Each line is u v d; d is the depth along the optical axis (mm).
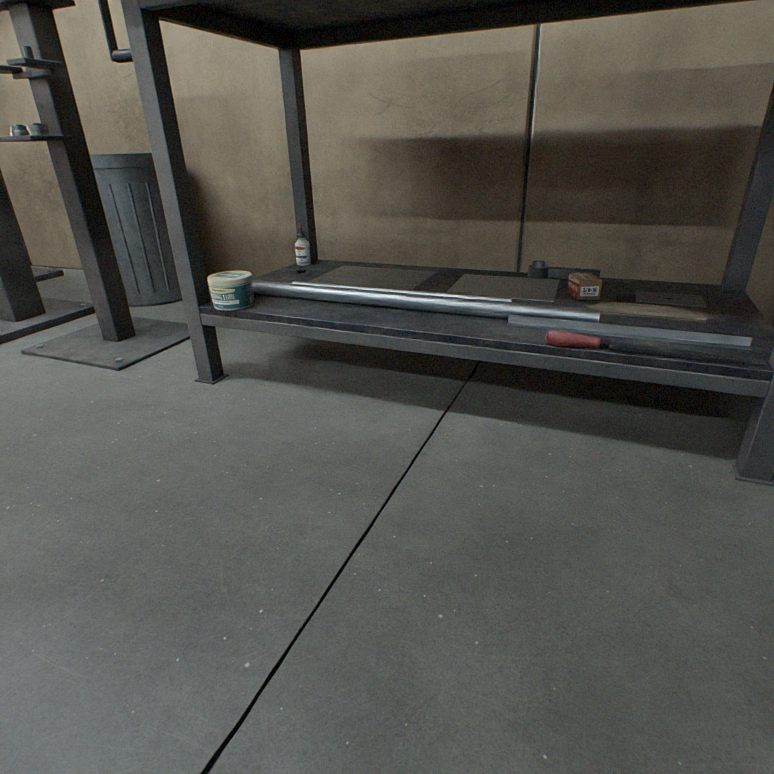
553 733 556
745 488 930
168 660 648
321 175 2040
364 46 1781
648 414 1188
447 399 1285
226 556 810
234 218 2286
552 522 862
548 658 636
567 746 543
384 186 1957
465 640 662
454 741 551
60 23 2224
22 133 1385
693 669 618
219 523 882
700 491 926
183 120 2183
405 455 1059
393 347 1136
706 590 725
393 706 587
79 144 1479
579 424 1155
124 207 1930
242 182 2194
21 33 1341
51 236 2804
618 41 1503
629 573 757
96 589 756
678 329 1064
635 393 1287
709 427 1128
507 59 1630
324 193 2066
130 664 644
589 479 968
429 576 762
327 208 2088
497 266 1914
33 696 610
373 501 925
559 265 1826
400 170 1908
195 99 2120
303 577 767
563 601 714
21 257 1859
